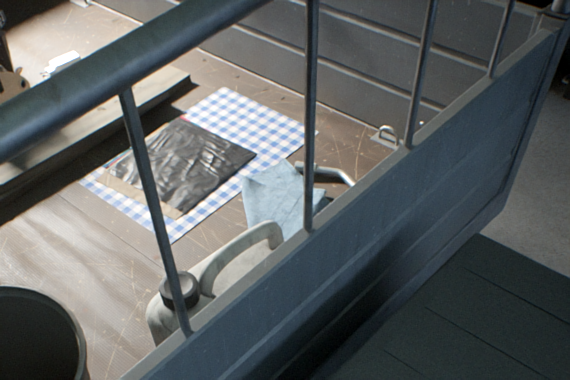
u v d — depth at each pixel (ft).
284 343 2.764
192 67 5.094
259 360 2.668
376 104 4.280
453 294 2.672
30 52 5.458
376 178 2.545
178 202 4.109
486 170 3.494
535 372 2.414
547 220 6.233
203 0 1.396
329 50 4.263
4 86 4.837
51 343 2.962
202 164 4.320
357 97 4.360
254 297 2.309
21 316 2.854
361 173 4.154
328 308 2.915
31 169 4.271
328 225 2.427
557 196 6.418
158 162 4.379
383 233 2.903
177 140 4.506
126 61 1.307
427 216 3.204
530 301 2.603
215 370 2.413
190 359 2.217
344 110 4.529
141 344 3.471
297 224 3.878
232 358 2.463
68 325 2.673
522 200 6.427
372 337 2.577
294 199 4.027
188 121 4.642
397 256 3.250
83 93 1.269
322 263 2.582
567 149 6.828
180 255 3.850
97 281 3.781
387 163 2.594
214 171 4.265
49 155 4.322
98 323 3.587
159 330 2.785
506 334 2.528
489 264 2.753
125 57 1.306
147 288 3.713
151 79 4.908
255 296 2.310
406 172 2.689
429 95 3.927
